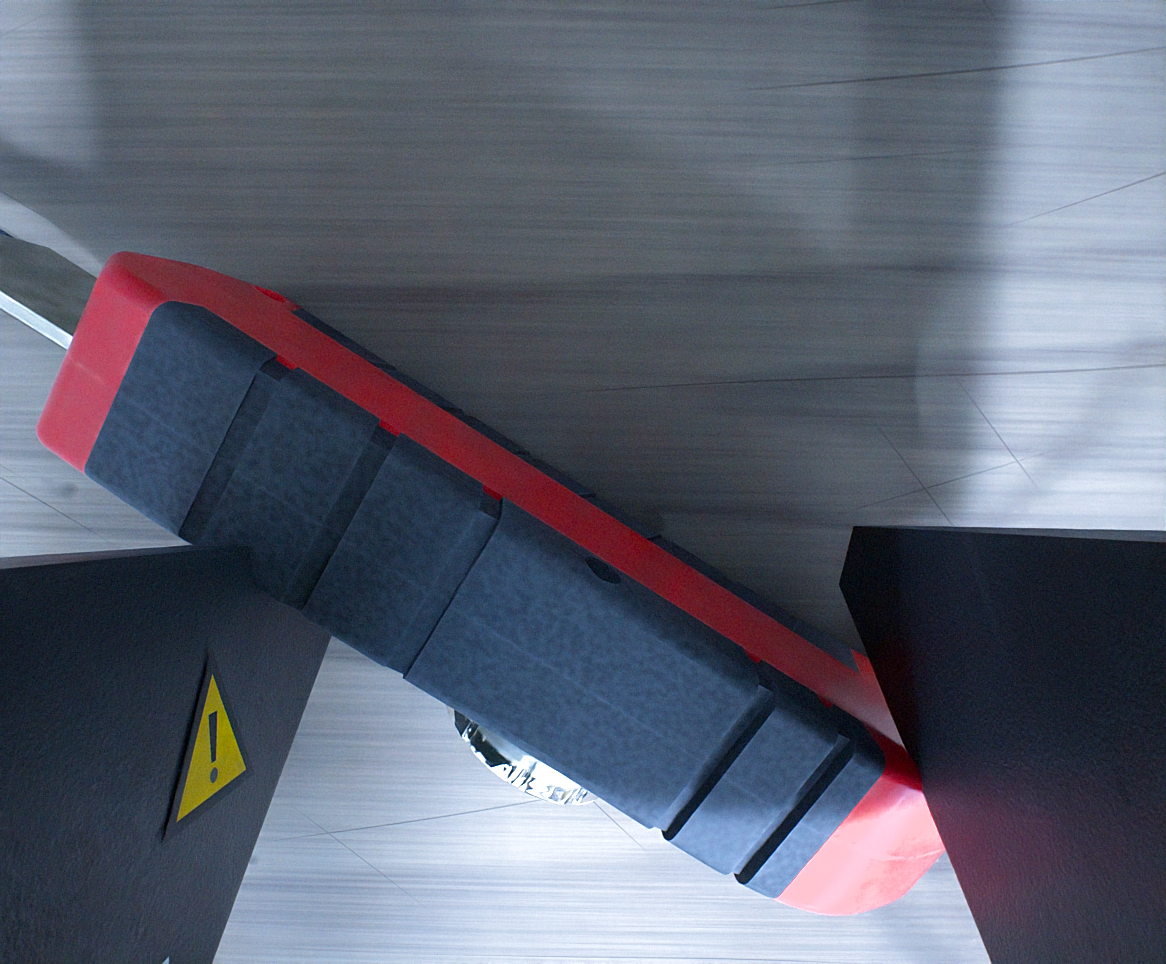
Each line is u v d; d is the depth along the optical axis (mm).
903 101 94
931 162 96
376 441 74
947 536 72
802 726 75
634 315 102
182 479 75
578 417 105
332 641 115
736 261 100
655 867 126
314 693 117
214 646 68
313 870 126
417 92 94
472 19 92
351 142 96
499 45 93
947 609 72
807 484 108
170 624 61
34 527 110
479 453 88
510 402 105
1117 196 97
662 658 75
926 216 98
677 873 126
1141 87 94
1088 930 51
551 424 106
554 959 131
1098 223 98
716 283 100
